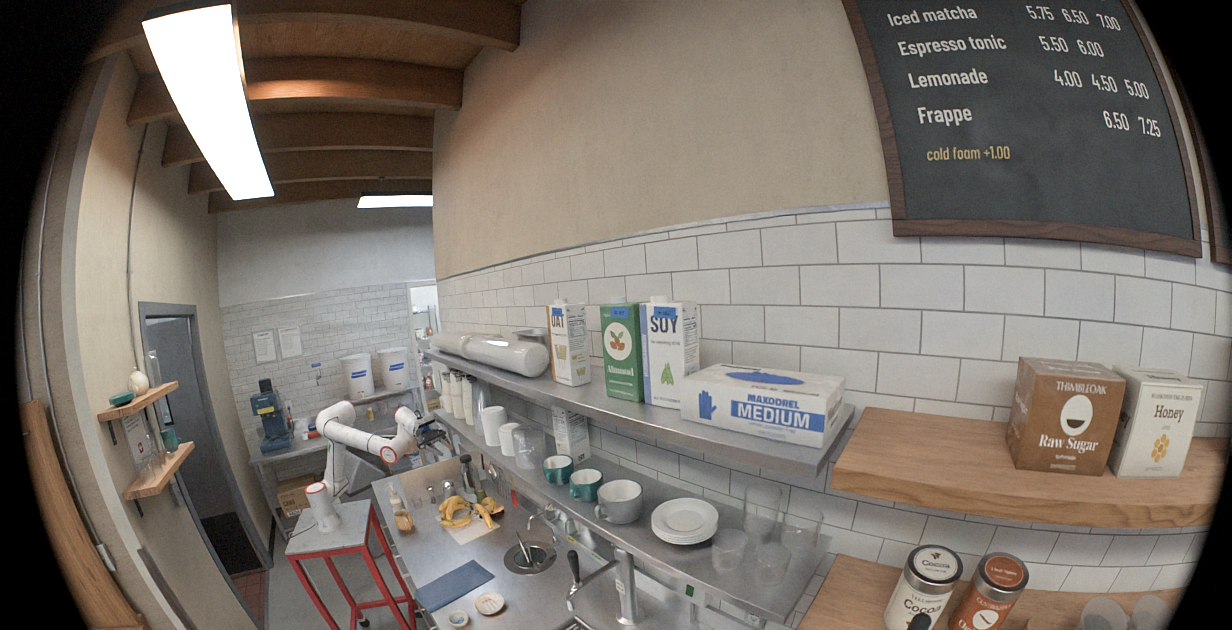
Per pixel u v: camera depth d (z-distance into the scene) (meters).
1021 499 0.218
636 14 0.743
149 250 0.734
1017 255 0.340
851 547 0.597
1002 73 0.259
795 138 0.572
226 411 1.803
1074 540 0.242
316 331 2.698
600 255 0.988
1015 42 0.215
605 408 0.690
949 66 0.323
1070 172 0.226
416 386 3.157
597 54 0.866
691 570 0.603
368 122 1.662
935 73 0.346
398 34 1.058
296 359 2.556
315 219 2.575
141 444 0.555
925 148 0.402
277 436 2.128
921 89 0.374
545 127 1.080
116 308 0.466
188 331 1.316
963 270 0.414
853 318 0.565
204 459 1.374
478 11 0.976
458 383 1.503
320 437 2.408
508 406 1.552
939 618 0.358
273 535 2.036
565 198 1.057
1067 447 0.209
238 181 1.118
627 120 0.840
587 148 0.957
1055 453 0.222
